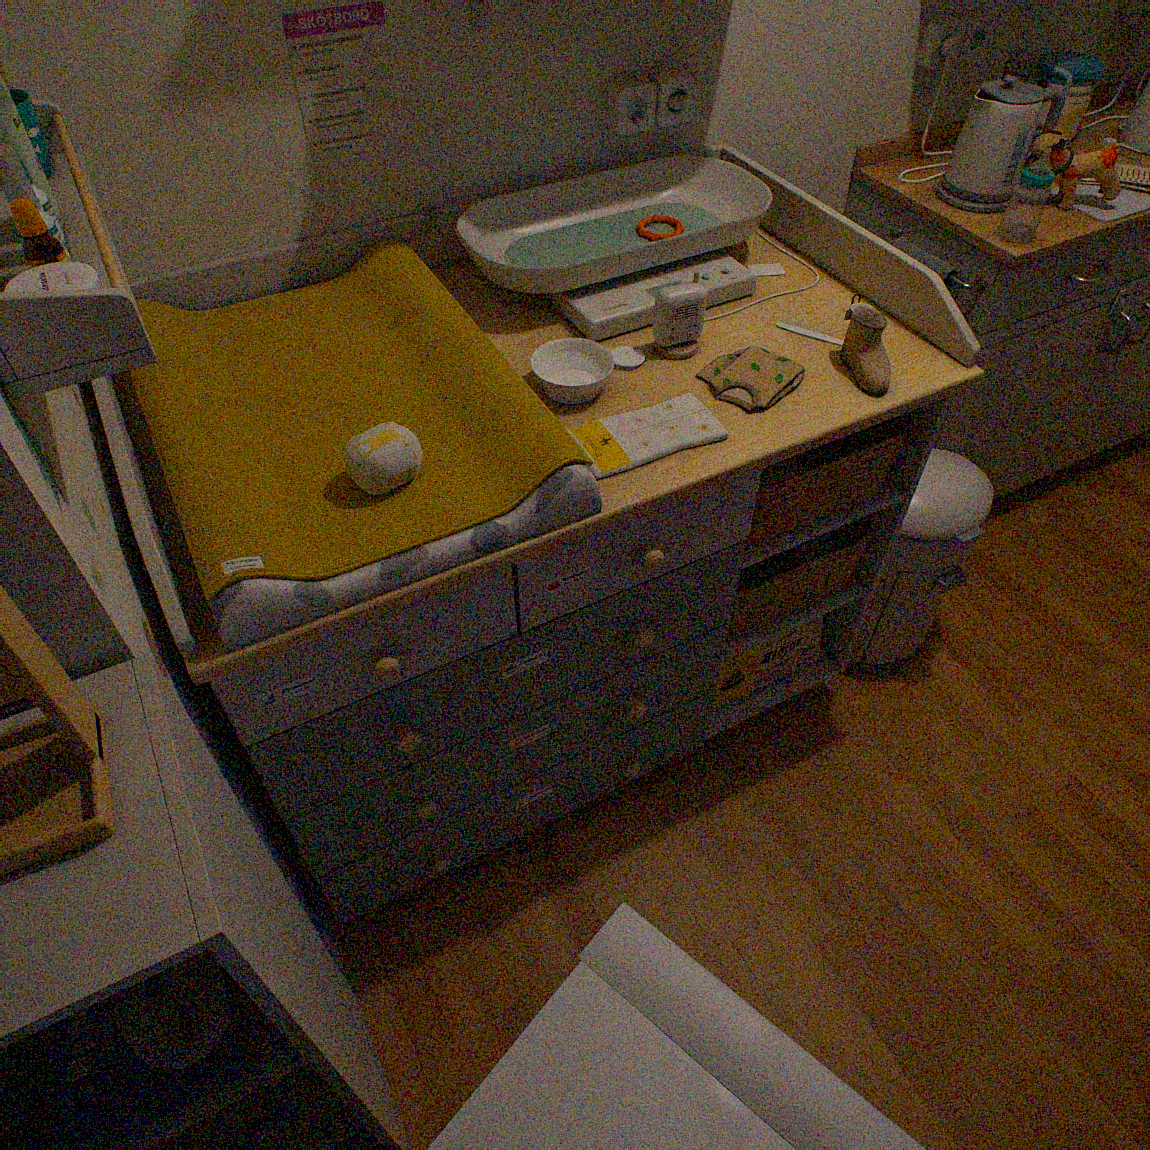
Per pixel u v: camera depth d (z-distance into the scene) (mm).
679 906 1674
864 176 1862
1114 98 2078
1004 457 2172
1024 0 1810
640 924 787
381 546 1015
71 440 925
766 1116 686
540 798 1592
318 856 1350
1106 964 1604
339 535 1026
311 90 1274
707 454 1192
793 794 1835
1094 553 2315
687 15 1477
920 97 1848
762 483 1407
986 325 1740
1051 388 2051
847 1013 1546
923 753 1903
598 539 1160
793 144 1767
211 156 1269
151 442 1207
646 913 1665
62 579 698
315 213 1396
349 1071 1003
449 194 1484
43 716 728
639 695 1512
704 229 1407
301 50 1234
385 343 1296
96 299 665
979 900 1684
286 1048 855
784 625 1664
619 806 1816
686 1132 678
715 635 1501
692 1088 698
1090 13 1924
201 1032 825
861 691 2013
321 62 1256
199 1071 803
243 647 966
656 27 1465
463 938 1633
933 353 1359
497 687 1279
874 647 1979
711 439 1202
